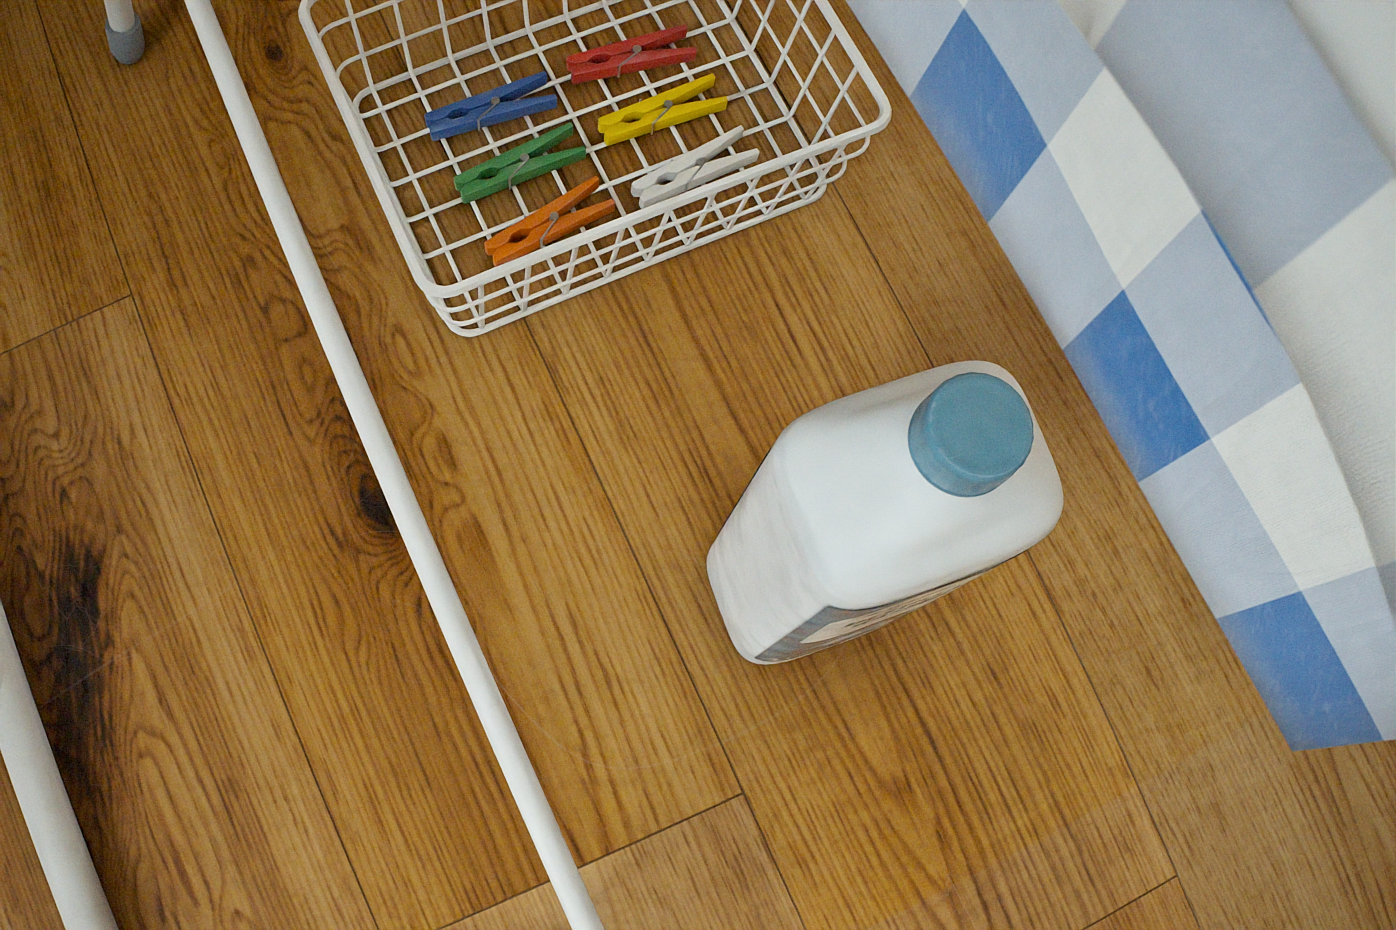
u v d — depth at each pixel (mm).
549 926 569
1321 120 75
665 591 603
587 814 580
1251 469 152
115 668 592
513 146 652
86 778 581
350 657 595
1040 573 606
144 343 627
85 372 624
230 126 654
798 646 511
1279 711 172
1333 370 85
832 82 662
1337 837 578
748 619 533
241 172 648
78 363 625
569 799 582
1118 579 605
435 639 597
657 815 580
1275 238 85
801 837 579
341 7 670
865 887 574
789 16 671
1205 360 151
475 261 638
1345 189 75
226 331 629
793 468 398
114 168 649
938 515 372
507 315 631
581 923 279
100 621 597
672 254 635
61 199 645
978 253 642
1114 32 91
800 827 580
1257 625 168
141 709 588
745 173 551
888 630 599
